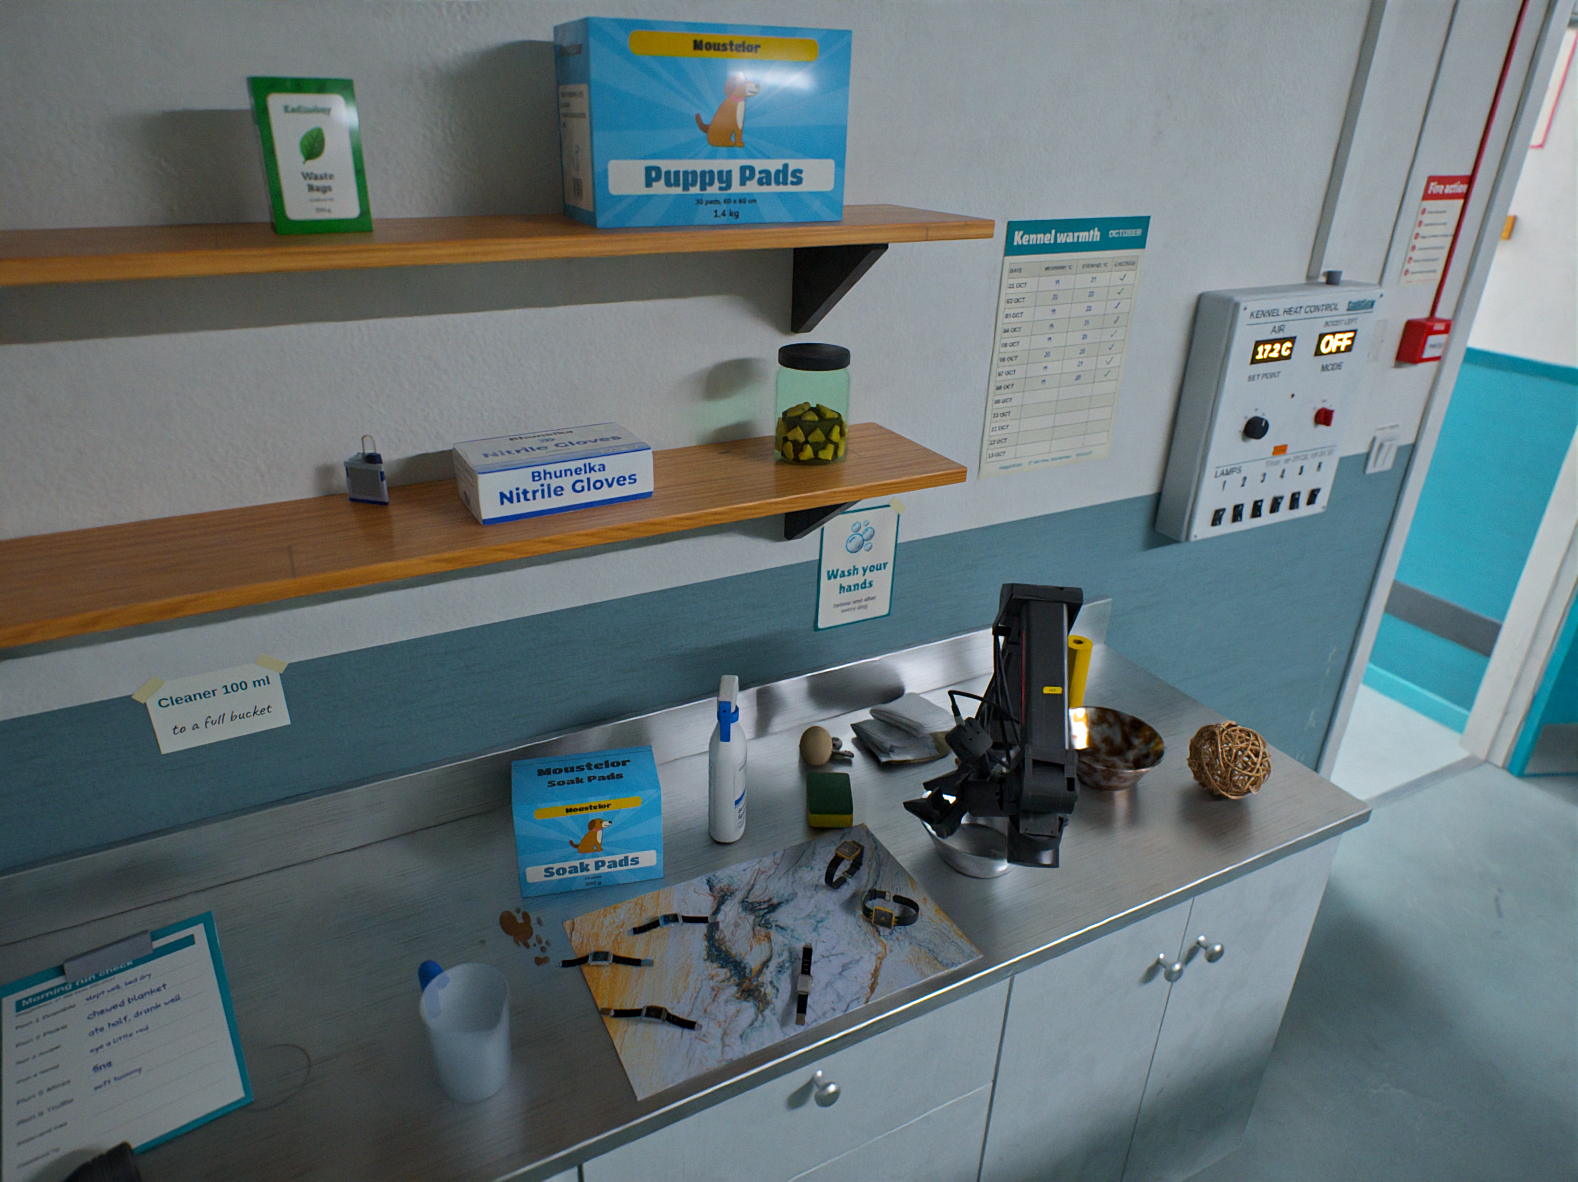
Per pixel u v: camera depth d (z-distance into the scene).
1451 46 1.784
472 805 1.453
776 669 1.642
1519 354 2.960
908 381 1.540
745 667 1.611
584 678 1.480
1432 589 3.306
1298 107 1.686
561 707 1.482
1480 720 3.163
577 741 1.494
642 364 1.332
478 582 1.346
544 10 1.117
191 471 1.135
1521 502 3.024
